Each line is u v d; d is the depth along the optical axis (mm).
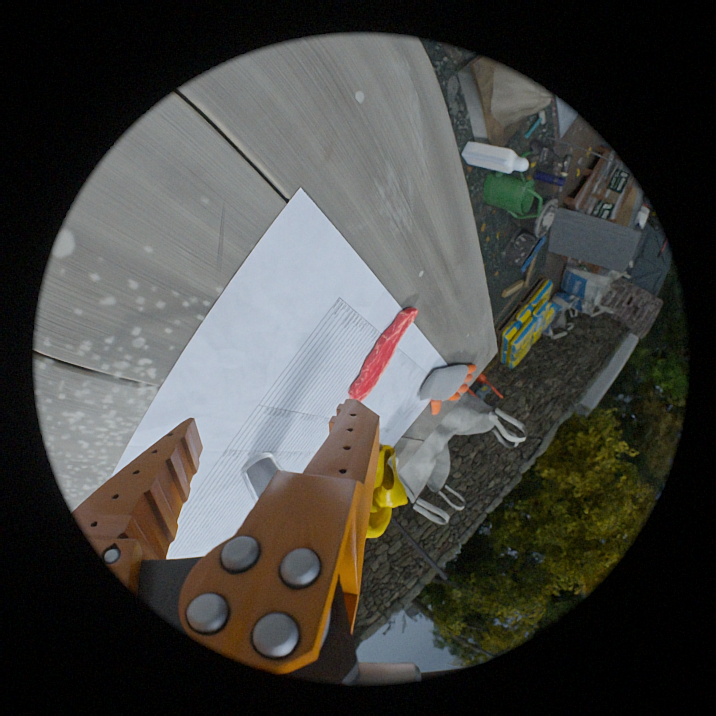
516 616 7131
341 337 284
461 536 3594
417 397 526
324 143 167
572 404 4230
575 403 4266
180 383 195
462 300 422
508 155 1292
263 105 133
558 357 5031
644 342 16289
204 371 203
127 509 58
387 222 240
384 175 210
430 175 239
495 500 3690
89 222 112
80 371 145
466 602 10073
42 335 119
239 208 158
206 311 181
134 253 135
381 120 181
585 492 8492
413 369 443
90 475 180
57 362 134
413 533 3769
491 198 1779
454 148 238
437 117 207
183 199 137
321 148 168
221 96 118
